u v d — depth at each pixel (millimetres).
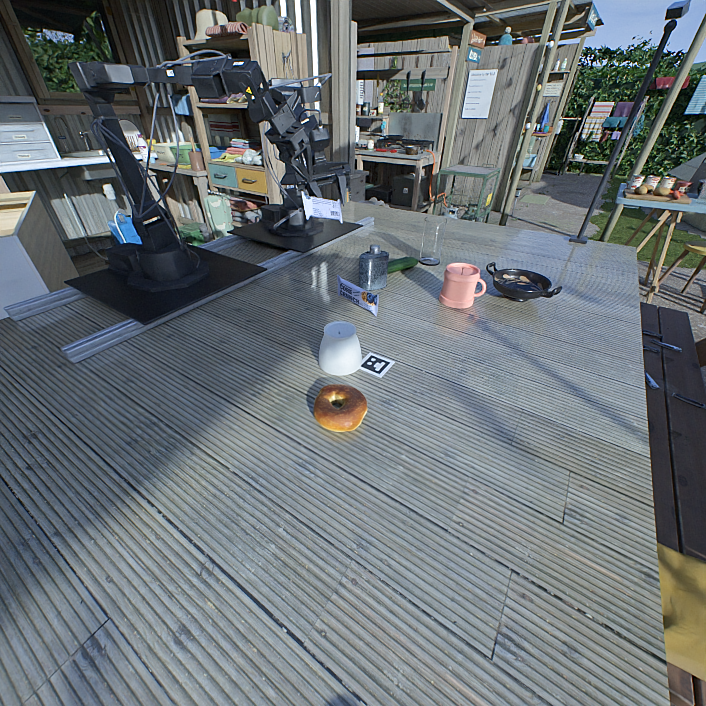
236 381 646
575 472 494
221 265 1011
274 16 1951
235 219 2727
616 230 4320
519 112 4345
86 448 519
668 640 638
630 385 648
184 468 492
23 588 372
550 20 3815
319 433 546
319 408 555
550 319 845
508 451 522
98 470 489
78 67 653
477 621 351
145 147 2895
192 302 826
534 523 433
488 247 1268
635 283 1019
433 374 669
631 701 307
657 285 2532
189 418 570
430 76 3634
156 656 327
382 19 3640
